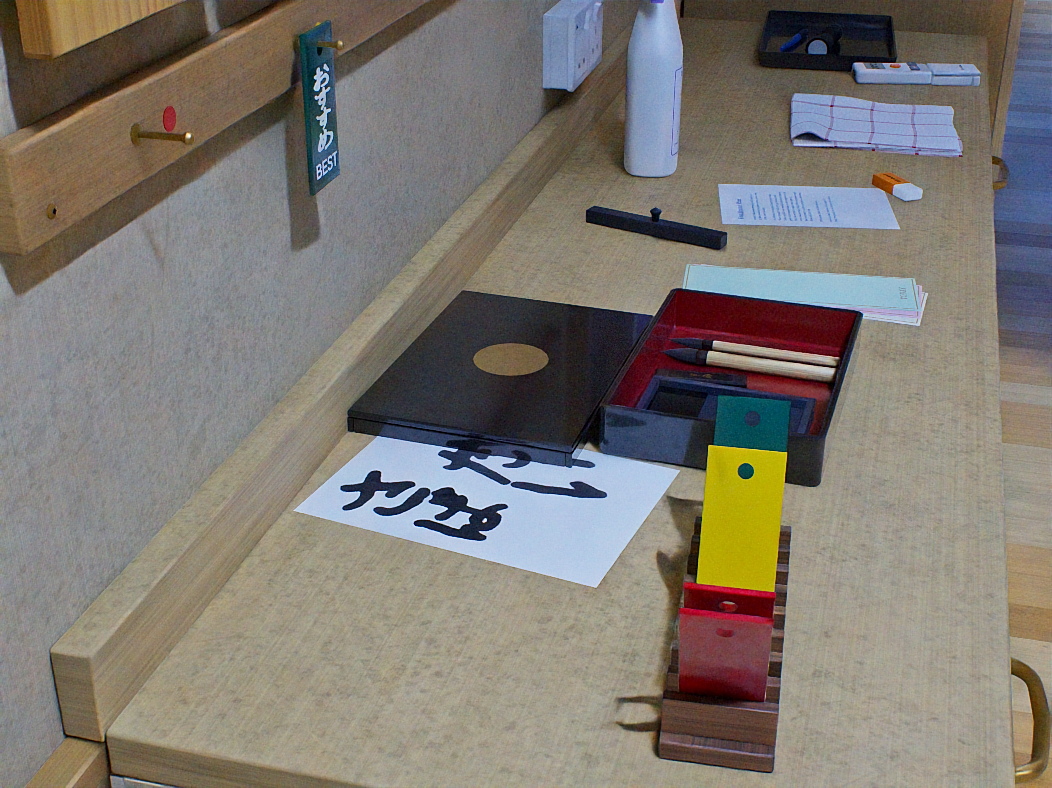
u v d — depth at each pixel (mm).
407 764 761
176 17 819
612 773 755
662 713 761
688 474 1031
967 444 1071
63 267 739
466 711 800
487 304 1254
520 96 1550
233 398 952
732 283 1335
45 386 736
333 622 873
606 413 1039
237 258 932
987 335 1243
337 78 1056
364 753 769
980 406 1125
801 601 893
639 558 935
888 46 2134
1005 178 1972
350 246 1122
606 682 822
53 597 768
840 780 751
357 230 1133
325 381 1049
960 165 1656
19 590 736
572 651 848
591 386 1114
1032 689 1000
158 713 797
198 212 873
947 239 1446
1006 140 4711
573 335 1197
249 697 810
